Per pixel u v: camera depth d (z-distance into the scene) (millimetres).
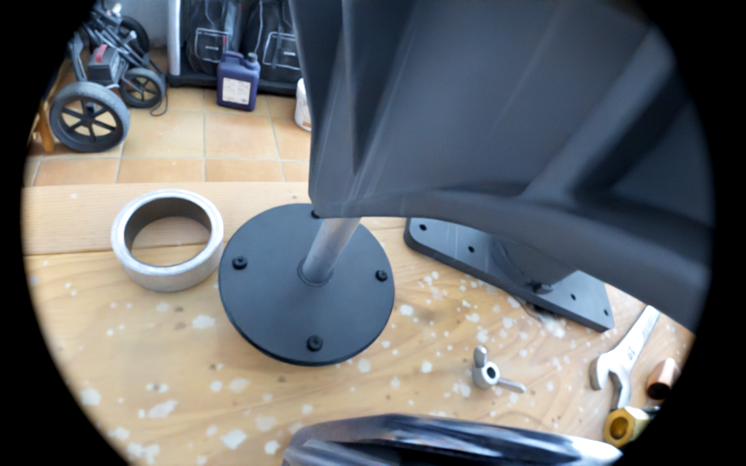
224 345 135
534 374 186
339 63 67
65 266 125
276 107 1630
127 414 103
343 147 72
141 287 135
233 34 1354
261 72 1561
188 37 1301
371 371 153
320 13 59
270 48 1473
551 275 202
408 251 211
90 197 149
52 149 979
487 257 220
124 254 122
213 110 1440
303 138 1556
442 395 158
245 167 1302
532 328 210
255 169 1316
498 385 166
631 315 266
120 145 1127
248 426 119
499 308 210
